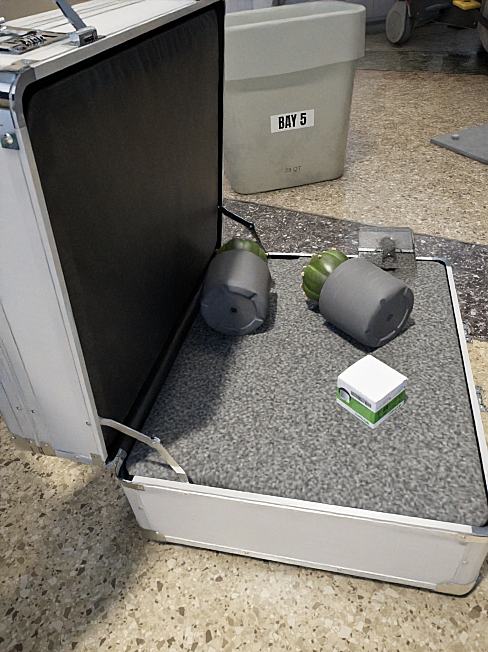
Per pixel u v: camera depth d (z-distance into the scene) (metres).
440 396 0.509
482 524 0.401
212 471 0.462
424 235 1.024
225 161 1.307
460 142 1.396
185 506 0.473
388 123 1.632
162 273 0.519
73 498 0.600
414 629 0.453
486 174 1.236
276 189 1.281
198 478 0.462
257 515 0.453
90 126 0.323
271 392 0.536
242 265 0.595
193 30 0.491
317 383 0.540
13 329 0.359
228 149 1.213
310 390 0.533
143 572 0.520
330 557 0.473
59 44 0.304
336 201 1.195
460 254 0.953
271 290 0.693
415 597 0.475
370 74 2.219
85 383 0.381
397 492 0.427
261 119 1.152
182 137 0.505
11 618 0.495
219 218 0.751
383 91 1.959
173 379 0.567
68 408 0.409
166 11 0.423
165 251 0.515
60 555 0.544
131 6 0.444
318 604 0.478
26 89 0.273
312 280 0.600
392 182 1.252
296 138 1.201
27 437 0.453
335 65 1.108
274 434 0.490
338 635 0.455
